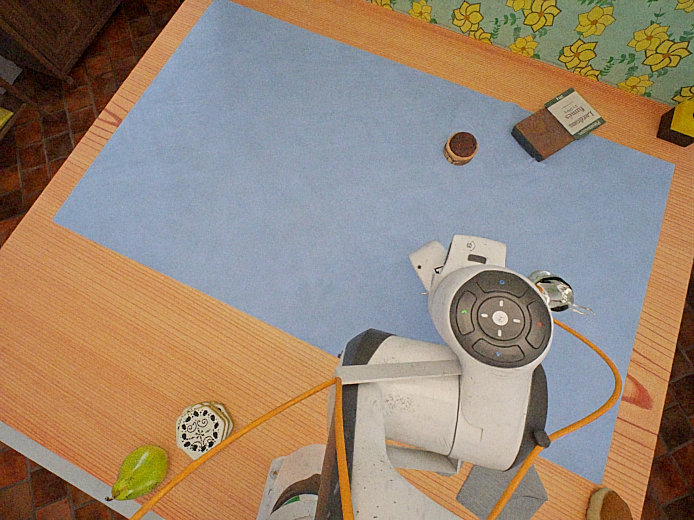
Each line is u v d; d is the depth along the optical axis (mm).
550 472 555
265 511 538
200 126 734
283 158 711
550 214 670
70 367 609
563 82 751
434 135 720
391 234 664
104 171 709
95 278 651
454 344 226
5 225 1638
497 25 735
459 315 222
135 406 590
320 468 502
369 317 623
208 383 598
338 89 754
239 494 553
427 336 613
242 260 655
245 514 546
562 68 760
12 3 1439
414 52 778
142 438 577
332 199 685
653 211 669
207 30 803
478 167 699
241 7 819
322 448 558
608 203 675
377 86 755
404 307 627
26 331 626
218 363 607
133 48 1907
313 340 614
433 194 685
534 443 239
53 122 1774
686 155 701
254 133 728
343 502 125
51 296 643
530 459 226
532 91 746
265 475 560
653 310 620
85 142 729
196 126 734
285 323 623
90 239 671
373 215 675
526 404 237
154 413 587
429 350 280
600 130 719
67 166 715
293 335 616
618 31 645
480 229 664
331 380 234
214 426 530
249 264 653
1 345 620
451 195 684
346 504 123
